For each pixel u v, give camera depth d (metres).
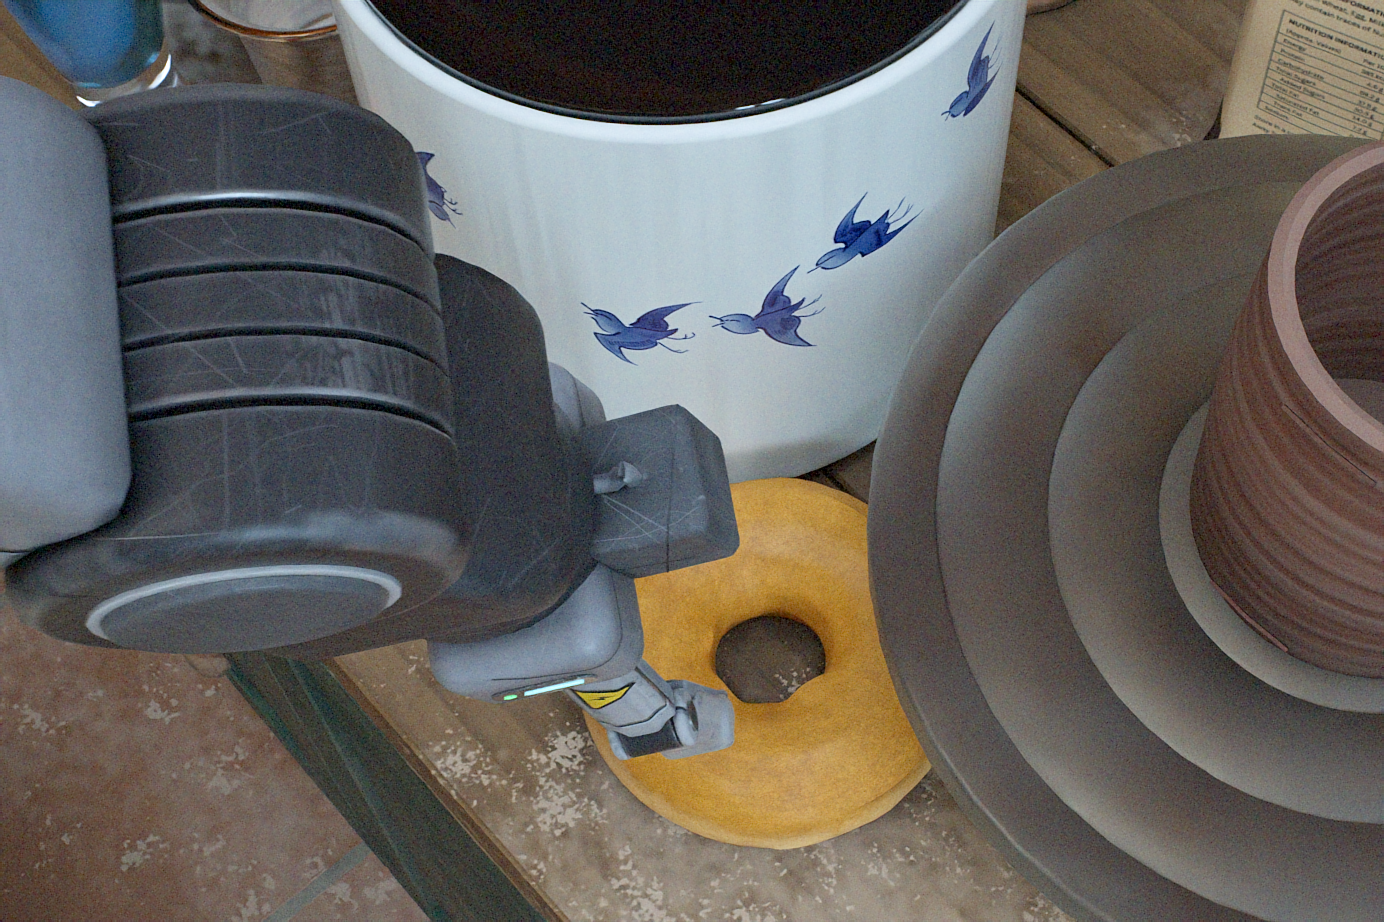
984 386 0.470
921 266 0.518
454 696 0.562
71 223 0.222
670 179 0.448
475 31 0.448
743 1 0.449
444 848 0.938
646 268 0.479
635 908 0.532
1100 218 0.491
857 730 0.513
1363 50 0.523
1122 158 0.638
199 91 0.241
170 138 0.238
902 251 0.504
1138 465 0.459
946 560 0.450
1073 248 0.488
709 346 0.509
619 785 0.548
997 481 0.459
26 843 1.386
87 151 0.229
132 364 0.231
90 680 1.443
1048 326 0.477
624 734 0.413
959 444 0.464
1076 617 0.442
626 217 0.461
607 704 0.393
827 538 0.539
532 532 0.293
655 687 0.398
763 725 0.517
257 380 0.232
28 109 0.219
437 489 0.245
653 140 0.436
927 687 0.436
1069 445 0.462
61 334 0.215
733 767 0.511
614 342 0.511
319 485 0.231
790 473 0.576
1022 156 0.639
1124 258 0.485
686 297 0.489
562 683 0.354
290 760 1.408
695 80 0.439
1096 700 0.433
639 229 0.465
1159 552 0.449
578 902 0.533
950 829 0.538
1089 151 0.640
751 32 0.444
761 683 0.560
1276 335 0.368
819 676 0.528
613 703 0.393
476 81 0.443
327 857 1.374
